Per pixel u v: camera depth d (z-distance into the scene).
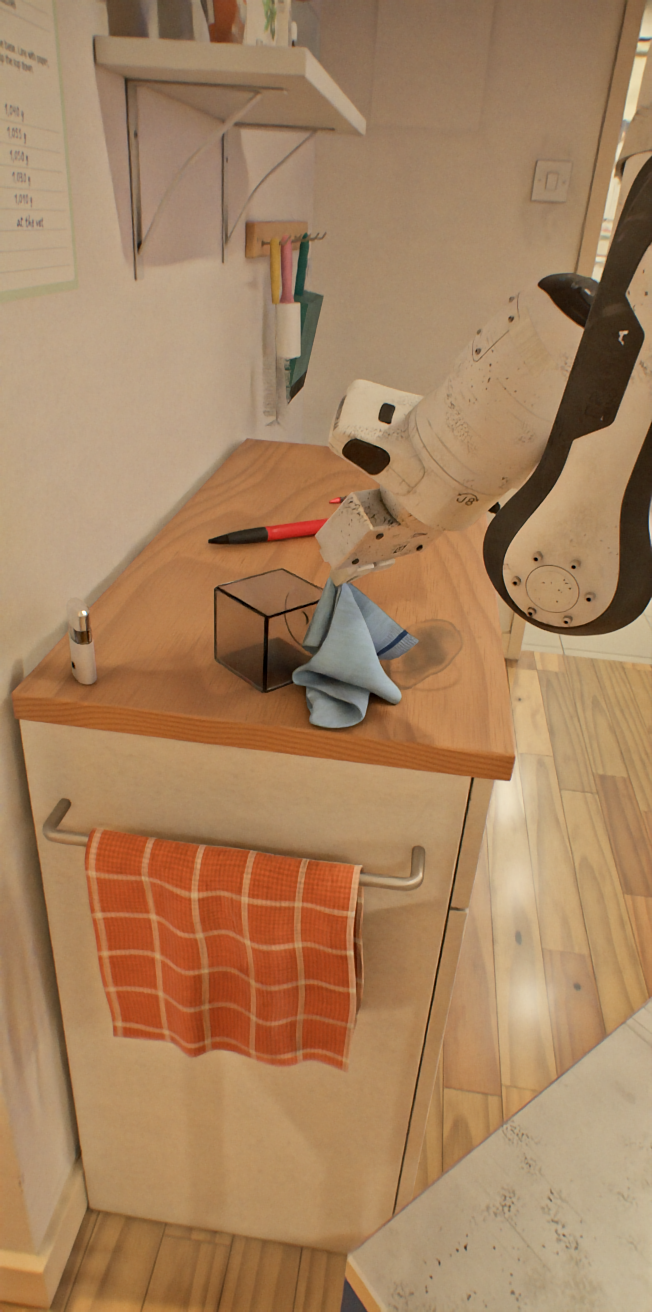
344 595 0.708
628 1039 0.434
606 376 0.398
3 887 0.772
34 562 0.761
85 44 0.744
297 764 0.710
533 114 1.920
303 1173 0.997
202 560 0.991
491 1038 1.368
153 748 0.722
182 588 0.916
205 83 0.828
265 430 1.793
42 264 0.708
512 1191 0.362
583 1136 0.386
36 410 0.730
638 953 1.549
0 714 0.728
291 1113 0.943
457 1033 1.373
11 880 0.788
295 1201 1.027
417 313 2.153
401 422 0.567
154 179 0.952
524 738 2.180
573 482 0.429
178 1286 1.027
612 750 2.154
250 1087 0.930
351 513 0.604
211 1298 1.018
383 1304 0.322
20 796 0.787
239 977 0.762
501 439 0.513
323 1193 1.011
